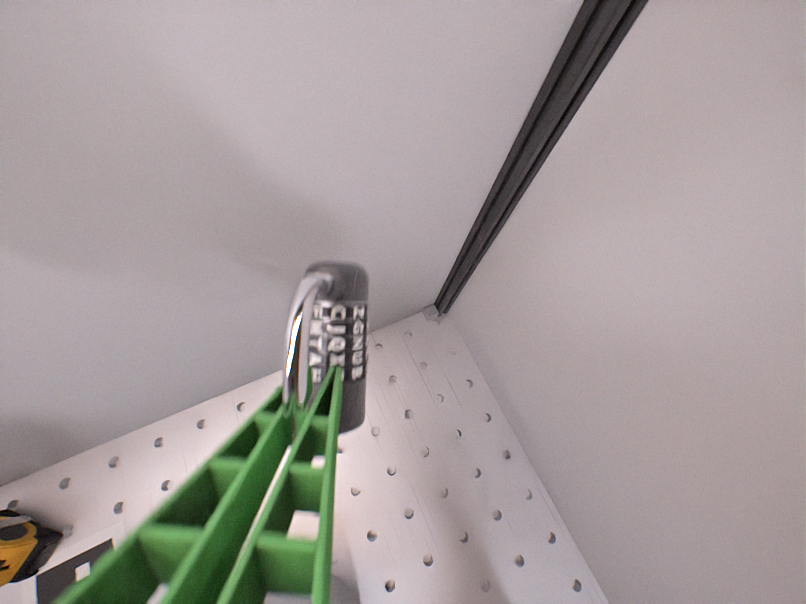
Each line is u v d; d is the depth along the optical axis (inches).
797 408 5.68
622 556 12.30
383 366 18.14
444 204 9.83
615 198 7.32
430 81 5.83
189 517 2.72
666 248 6.71
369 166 7.01
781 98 4.54
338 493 15.36
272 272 8.93
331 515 2.80
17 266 5.42
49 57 3.47
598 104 6.90
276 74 4.60
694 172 5.79
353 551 14.49
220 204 6.15
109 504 14.28
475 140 7.83
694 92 5.38
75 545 13.59
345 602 12.62
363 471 15.86
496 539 15.26
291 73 4.68
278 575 2.40
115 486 14.58
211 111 4.65
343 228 8.60
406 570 14.41
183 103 4.40
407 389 17.74
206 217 6.27
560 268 9.71
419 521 15.23
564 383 11.64
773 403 5.98
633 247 7.36
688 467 8.16
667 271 6.86
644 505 10.15
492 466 16.57
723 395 6.74
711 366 6.75
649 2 5.49
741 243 5.55
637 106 6.23
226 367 13.62
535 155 8.23
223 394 16.66
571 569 15.07
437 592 14.20
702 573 9.01
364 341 5.31
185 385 13.35
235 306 9.64
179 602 2.00
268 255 8.18
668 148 6.02
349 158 6.57
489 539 15.23
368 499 15.39
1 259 5.19
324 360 4.93
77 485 14.45
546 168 8.81
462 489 15.98
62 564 13.29
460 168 8.57
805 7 4.09
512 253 11.63
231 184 5.87
